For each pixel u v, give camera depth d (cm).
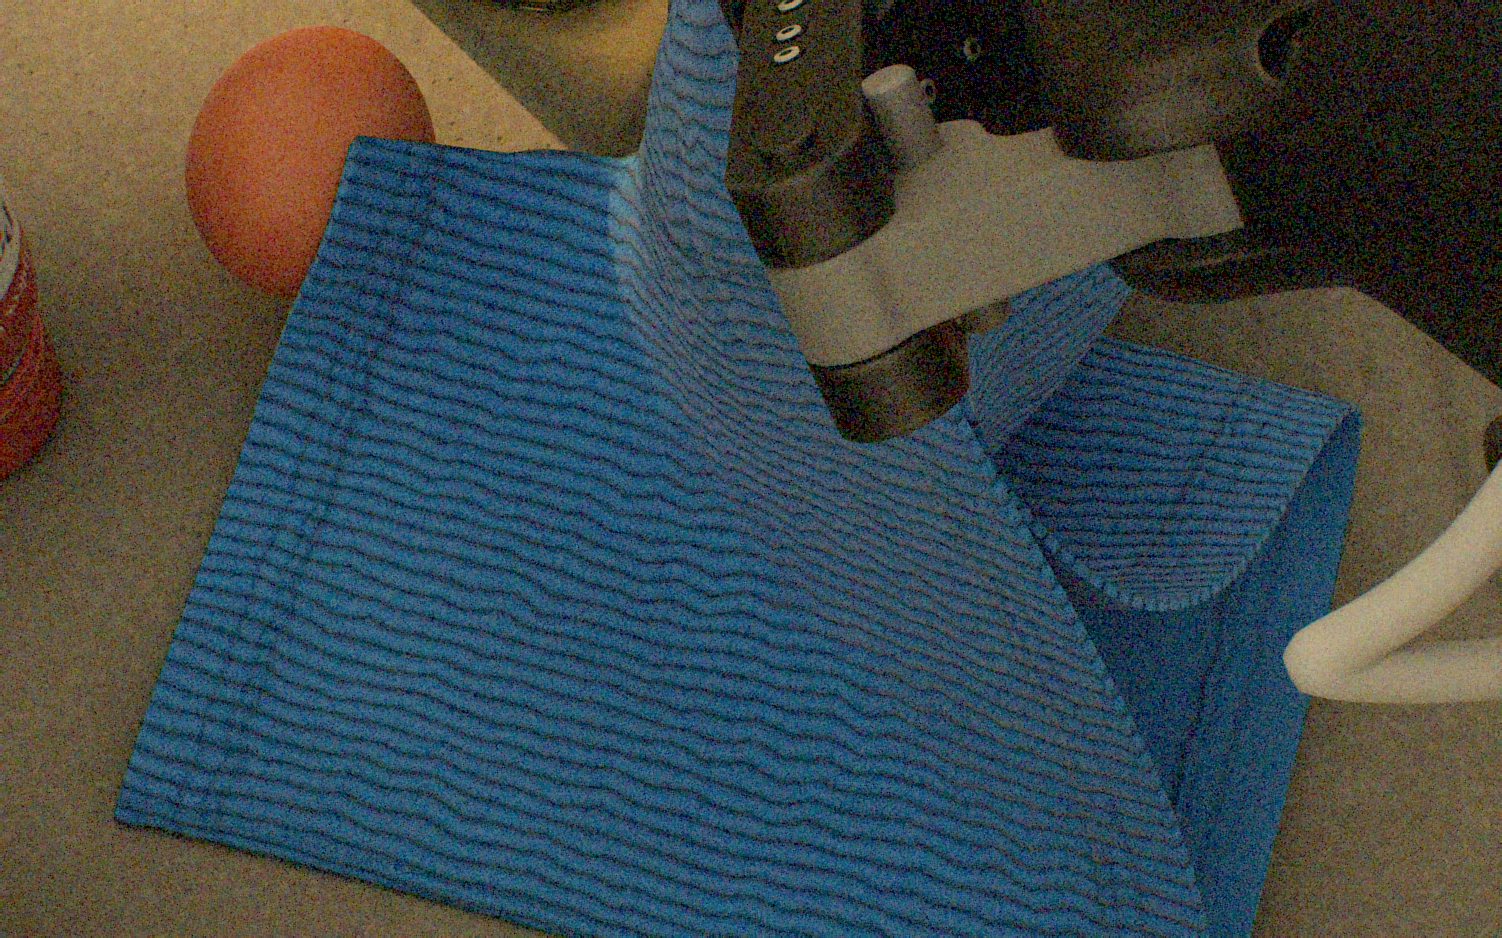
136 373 48.4
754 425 41.4
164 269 49.4
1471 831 44.7
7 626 46.0
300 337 46.5
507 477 47.1
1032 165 21.2
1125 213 21.1
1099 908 40.9
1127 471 45.1
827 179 21.0
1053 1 22.6
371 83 46.6
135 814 44.2
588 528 46.6
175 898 43.7
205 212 46.3
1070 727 39.2
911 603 40.9
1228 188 20.7
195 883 43.9
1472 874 44.4
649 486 46.4
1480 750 45.4
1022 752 40.7
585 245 47.3
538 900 43.5
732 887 43.6
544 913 43.4
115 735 45.1
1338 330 49.3
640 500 46.5
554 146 50.9
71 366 48.4
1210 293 20.9
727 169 21.8
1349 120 18.9
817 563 43.3
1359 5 18.5
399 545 46.5
